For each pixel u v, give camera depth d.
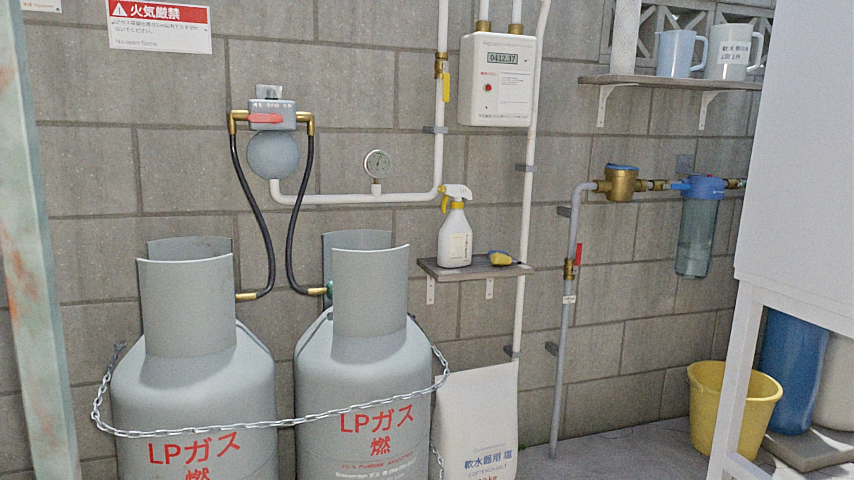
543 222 1.609
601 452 1.758
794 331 1.724
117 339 1.285
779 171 1.203
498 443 1.479
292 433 1.489
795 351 1.731
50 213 1.182
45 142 1.150
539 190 1.579
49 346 0.651
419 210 1.469
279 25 1.251
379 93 1.362
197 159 1.256
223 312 1.062
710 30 1.576
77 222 1.203
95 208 1.209
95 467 1.334
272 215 1.341
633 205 1.705
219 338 1.064
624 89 1.599
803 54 1.141
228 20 1.214
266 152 1.209
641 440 1.831
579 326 1.747
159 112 1.209
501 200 1.545
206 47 1.208
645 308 1.818
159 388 1.009
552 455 1.712
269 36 1.249
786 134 1.184
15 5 0.583
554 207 1.610
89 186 1.195
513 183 1.546
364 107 1.357
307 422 1.186
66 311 1.236
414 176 1.442
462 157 1.475
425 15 1.357
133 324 1.290
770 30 1.752
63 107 1.147
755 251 1.268
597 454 1.747
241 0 1.214
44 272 0.633
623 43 1.440
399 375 1.148
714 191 1.608
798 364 1.734
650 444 1.810
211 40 1.211
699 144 1.741
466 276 1.368
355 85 1.338
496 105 1.339
